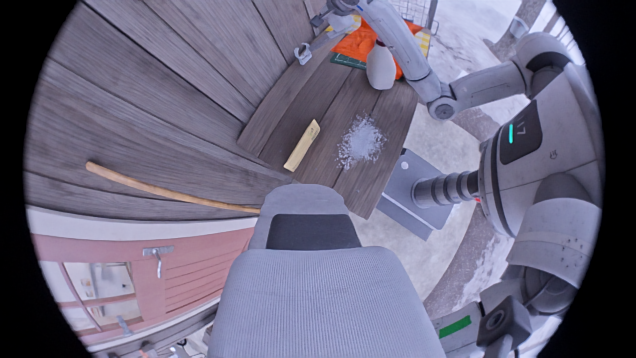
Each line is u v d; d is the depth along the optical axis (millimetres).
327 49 566
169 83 252
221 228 696
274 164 503
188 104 340
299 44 587
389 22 191
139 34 93
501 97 165
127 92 151
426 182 727
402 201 878
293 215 51
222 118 483
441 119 344
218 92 414
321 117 499
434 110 331
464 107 269
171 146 345
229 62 382
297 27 507
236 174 687
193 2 149
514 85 112
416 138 1152
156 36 138
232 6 246
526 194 90
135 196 257
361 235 1113
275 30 431
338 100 497
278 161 501
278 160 502
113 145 160
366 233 1108
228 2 225
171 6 109
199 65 302
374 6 170
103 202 142
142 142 247
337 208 161
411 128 1178
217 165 560
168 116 297
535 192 68
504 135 162
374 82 443
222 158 561
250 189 841
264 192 993
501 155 169
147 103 220
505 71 118
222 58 347
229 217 764
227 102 467
